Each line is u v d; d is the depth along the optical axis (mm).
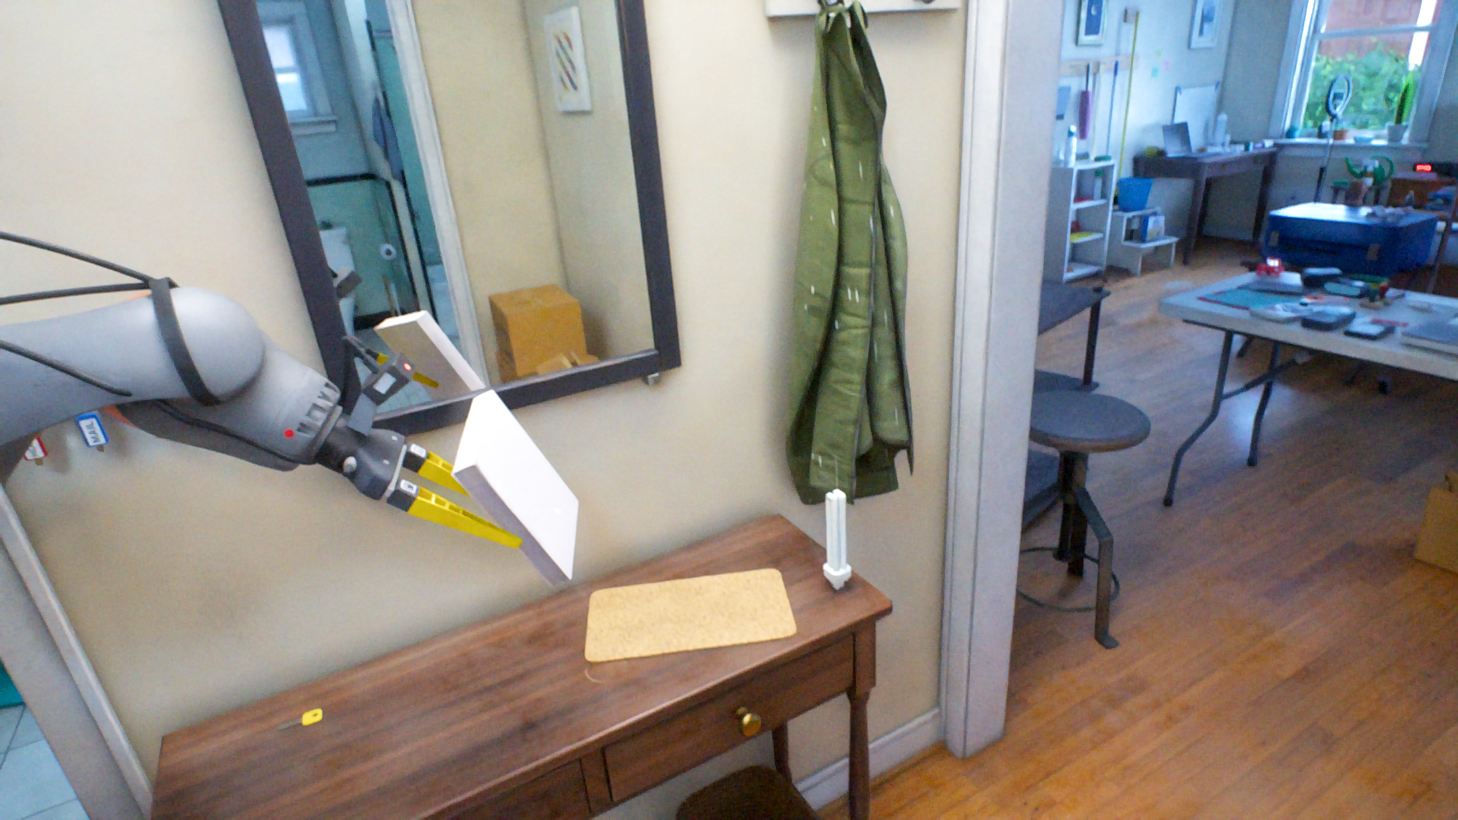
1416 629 2146
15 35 761
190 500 960
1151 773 1787
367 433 768
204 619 1011
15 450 602
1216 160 5487
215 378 651
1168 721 1919
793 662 1111
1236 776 1763
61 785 1994
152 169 843
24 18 760
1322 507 2726
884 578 1637
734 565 1271
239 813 892
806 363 1228
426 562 1134
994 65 1273
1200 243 6349
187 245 879
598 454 1216
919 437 1555
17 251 811
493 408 854
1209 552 2536
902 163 1326
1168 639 2182
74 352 598
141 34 805
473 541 1160
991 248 1385
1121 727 1913
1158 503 2827
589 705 1007
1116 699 1996
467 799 893
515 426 888
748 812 1526
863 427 1223
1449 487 2398
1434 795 1683
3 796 1975
